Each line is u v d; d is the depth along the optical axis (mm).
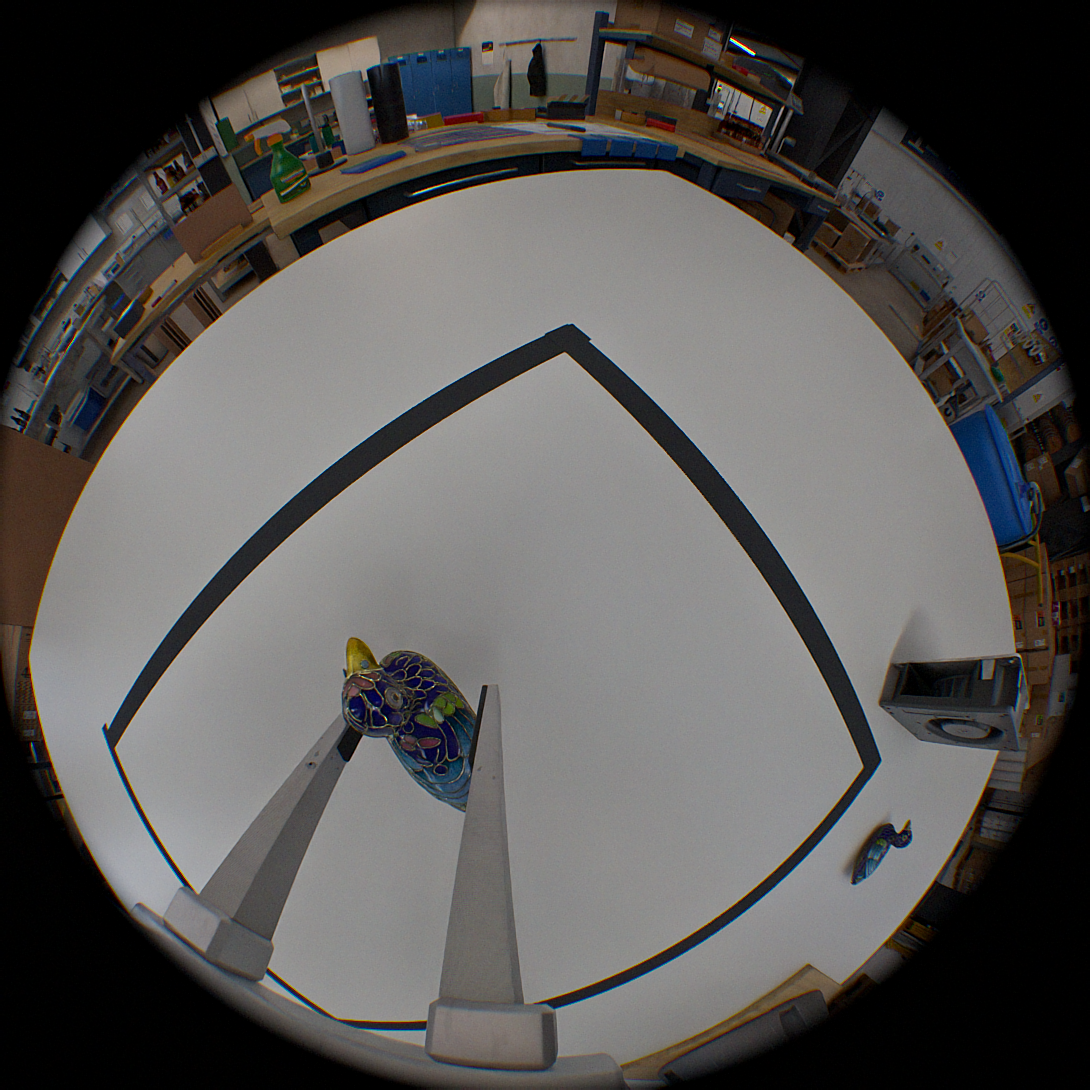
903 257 2321
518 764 145
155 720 124
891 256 2575
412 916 113
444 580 165
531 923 117
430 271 223
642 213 272
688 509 179
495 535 171
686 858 131
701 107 1266
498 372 195
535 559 169
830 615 168
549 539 172
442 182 447
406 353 198
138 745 113
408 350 199
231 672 144
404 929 108
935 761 133
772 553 175
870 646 163
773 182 667
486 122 499
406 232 244
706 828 136
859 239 1521
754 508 182
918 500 198
